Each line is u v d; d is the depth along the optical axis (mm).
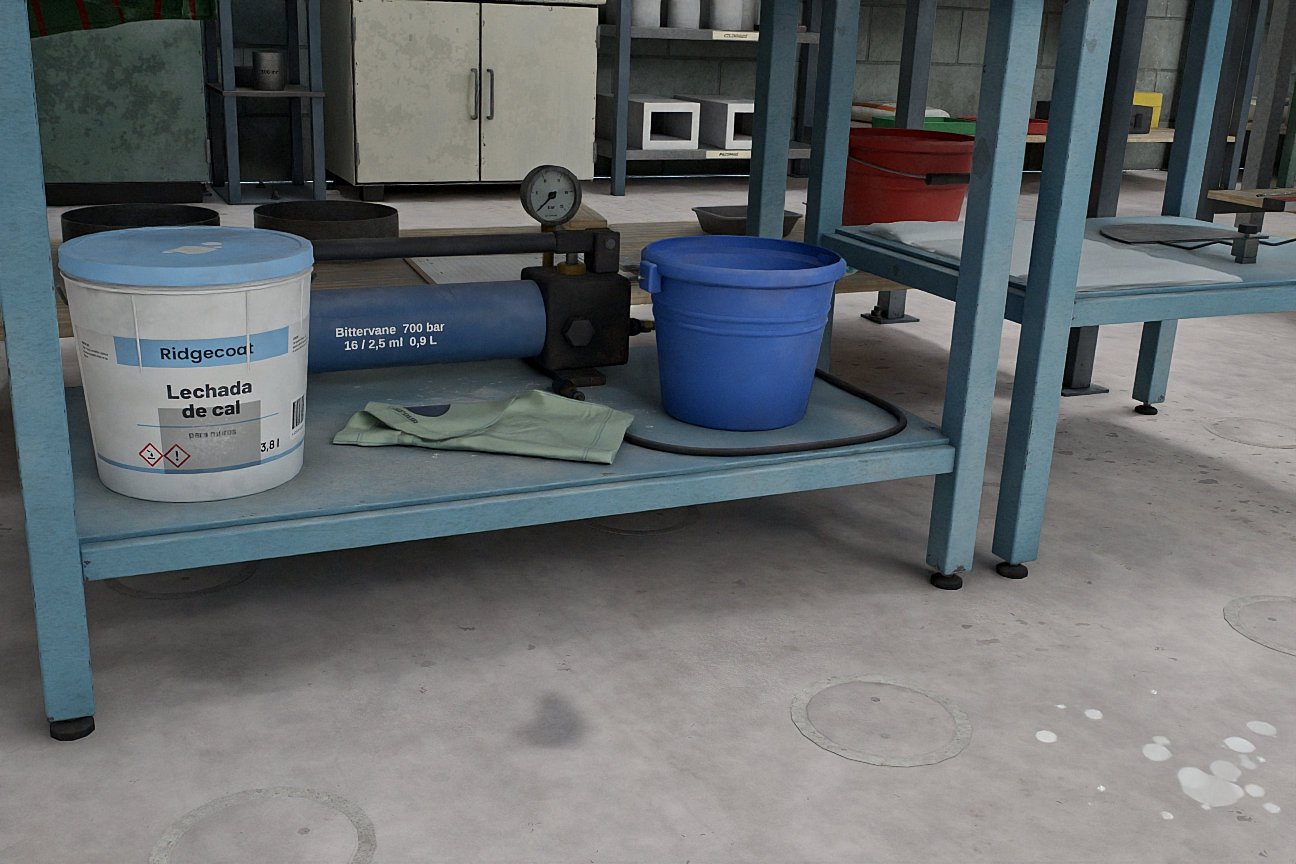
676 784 993
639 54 4429
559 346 1437
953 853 925
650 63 4453
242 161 4006
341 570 1338
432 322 1376
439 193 3971
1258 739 1092
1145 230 1735
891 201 1956
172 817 928
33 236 900
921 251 1526
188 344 1015
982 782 1013
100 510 1042
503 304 1410
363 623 1227
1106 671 1196
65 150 3381
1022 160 1226
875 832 945
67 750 1004
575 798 970
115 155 3433
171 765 990
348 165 3737
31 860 876
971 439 1301
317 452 1195
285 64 3974
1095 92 1237
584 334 1420
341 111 3755
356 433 1220
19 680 1101
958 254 1493
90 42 3331
